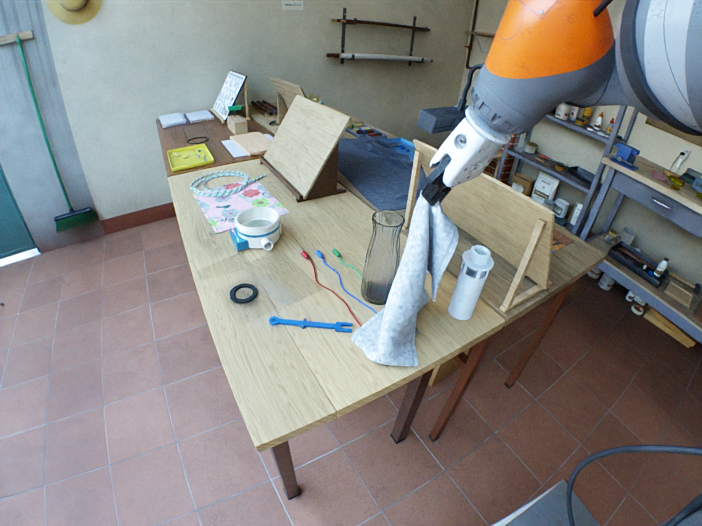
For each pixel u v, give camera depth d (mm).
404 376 629
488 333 740
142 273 2018
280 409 560
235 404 1384
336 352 667
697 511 215
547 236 666
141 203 2385
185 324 1719
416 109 3218
